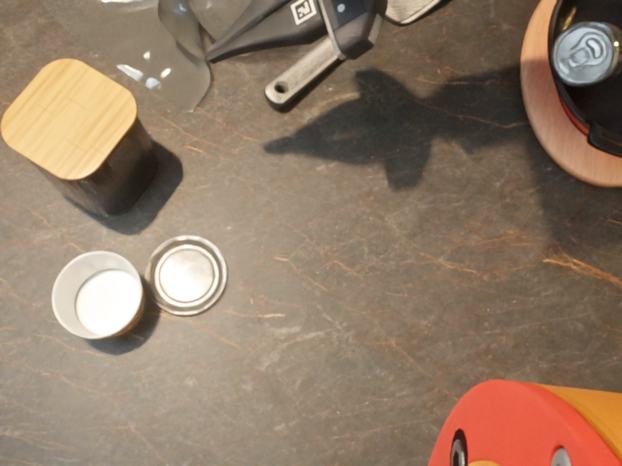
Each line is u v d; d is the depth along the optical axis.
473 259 0.692
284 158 0.715
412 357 0.659
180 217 0.689
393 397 0.647
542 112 0.733
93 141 0.571
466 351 0.664
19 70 0.729
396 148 0.725
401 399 0.647
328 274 0.679
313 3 0.491
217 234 0.686
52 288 0.661
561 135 0.726
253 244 0.685
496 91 0.752
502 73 0.759
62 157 0.566
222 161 0.710
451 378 0.655
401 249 0.691
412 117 0.737
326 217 0.697
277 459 0.625
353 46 0.474
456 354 0.662
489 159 0.727
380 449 0.632
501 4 0.786
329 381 0.648
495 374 0.658
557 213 0.712
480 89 0.751
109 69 0.735
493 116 0.742
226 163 0.709
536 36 0.762
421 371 0.655
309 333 0.661
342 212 0.700
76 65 0.592
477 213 0.707
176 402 0.635
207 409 0.635
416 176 0.716
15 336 0.645
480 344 0.666
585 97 0.739
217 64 0.744
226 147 0.715
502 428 0.085
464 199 0.711
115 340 0.649
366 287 0.678
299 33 0.496
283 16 0.504
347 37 0.470
